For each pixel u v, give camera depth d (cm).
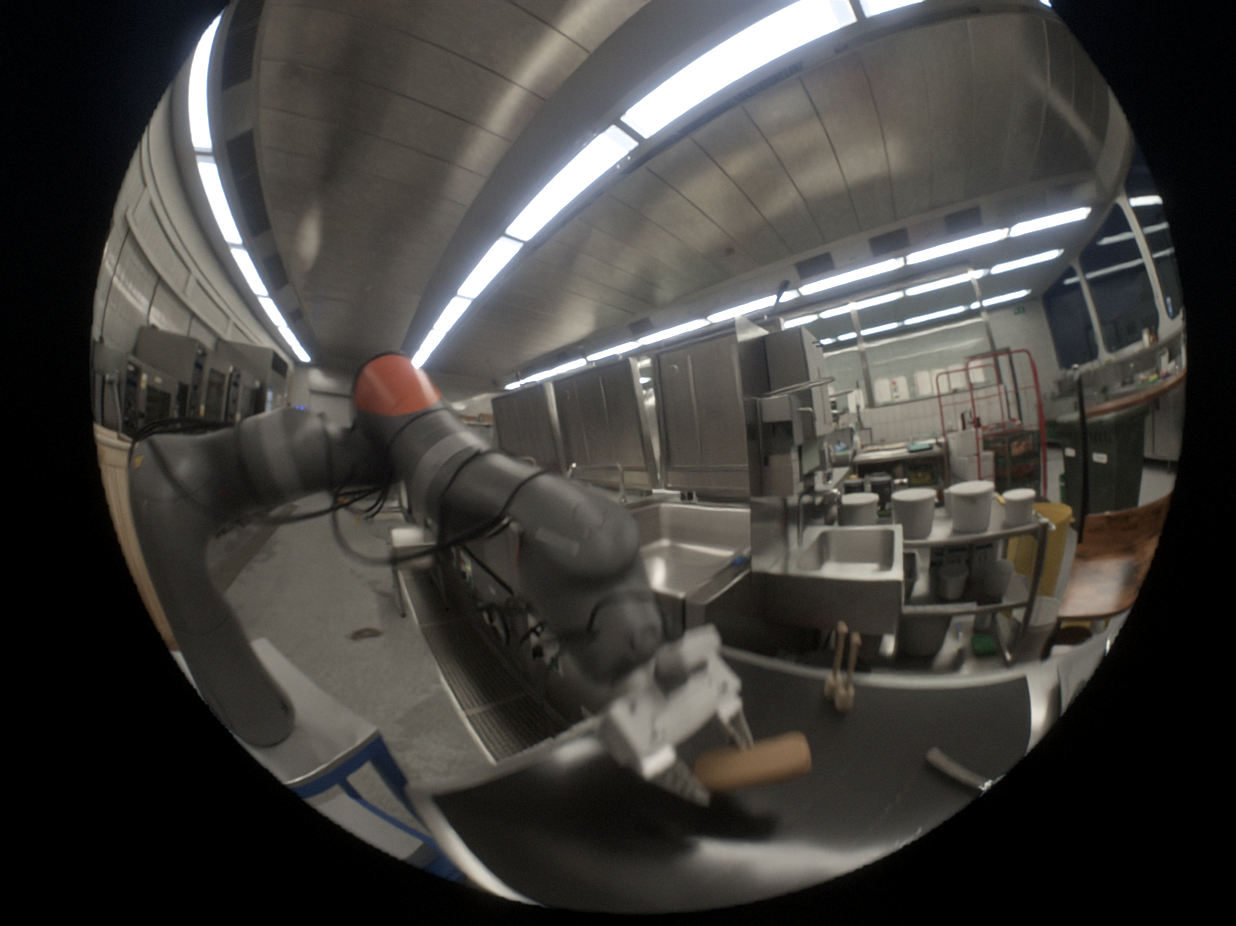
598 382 189.6
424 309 420.6
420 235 271.8
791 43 98.7
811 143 189.4
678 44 109.9
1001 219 187.2
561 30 111.1
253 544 134.4
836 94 142.0
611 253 350.9
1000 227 192.7
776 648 67.3
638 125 160.6
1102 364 142.0
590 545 23.8
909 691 16.6
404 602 150.6
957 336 462.3
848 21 77.0
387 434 33.2
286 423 26.0
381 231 249.7
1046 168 110.0
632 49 119.7
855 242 305.4
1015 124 94.6
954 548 78.9
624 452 178.0
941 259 279.1
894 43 90.9
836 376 653.4
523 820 7.5
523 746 60.2
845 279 353.0
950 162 166.2
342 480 32.5
